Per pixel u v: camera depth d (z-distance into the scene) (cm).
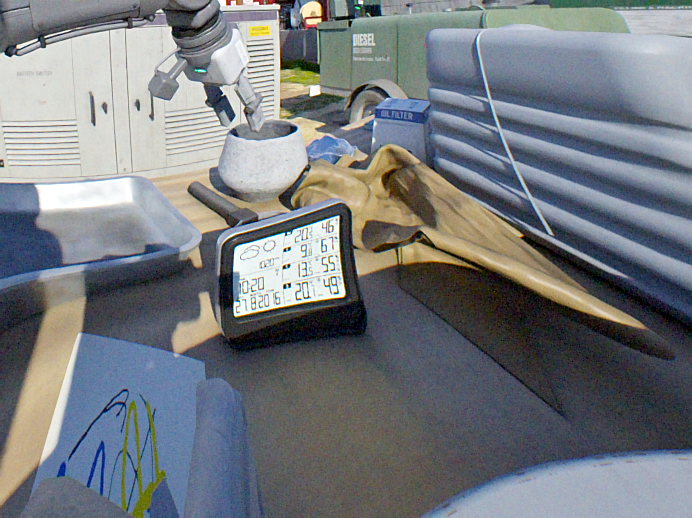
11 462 19.0
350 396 20.6
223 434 6.9
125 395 19.9
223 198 44.2
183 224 33.9
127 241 36.3
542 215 32.2
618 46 28.3
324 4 651.2
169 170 180.1
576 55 29.2
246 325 21.7
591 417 23.5
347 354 22.2
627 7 310.8
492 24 164.4
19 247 32.9
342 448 19.2
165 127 181.2
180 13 37.2
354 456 19.1
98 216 43.6
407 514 18.4
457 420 21.2
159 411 19.4
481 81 33.6
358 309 23.3
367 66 254.5
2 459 19.1
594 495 15.1
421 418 20.8
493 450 20.8
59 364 21.4
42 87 166.4
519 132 32.3
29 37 26.8
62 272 24.2
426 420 20.8
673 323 30.6
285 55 919.1
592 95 29.0
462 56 35.0
